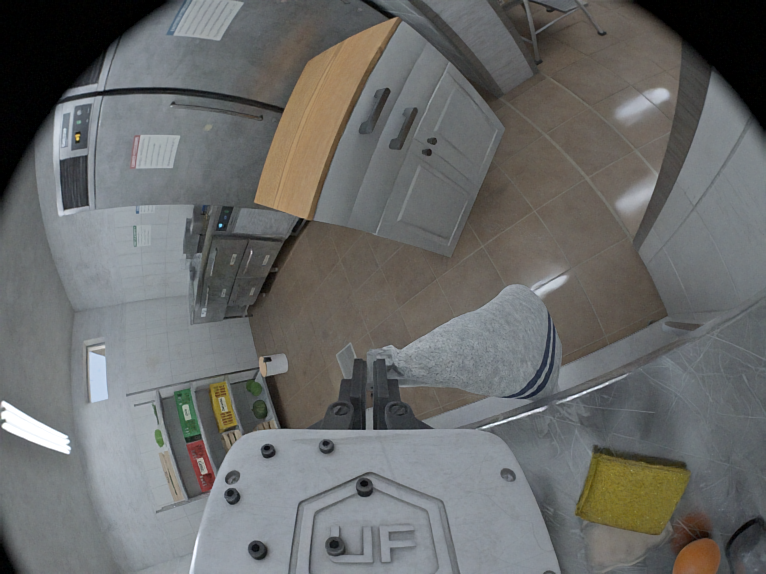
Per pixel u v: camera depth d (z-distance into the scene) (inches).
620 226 26.44
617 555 7.28
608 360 25.73
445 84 21.11
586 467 8.50
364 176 25.77
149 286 84.30
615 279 29.29
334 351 77.79
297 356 94.93
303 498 2.35
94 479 49.31
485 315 9.18
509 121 31.94
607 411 7.79
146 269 74.95
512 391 9.71
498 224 40.01
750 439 3.17
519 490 2.64
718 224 5.82
